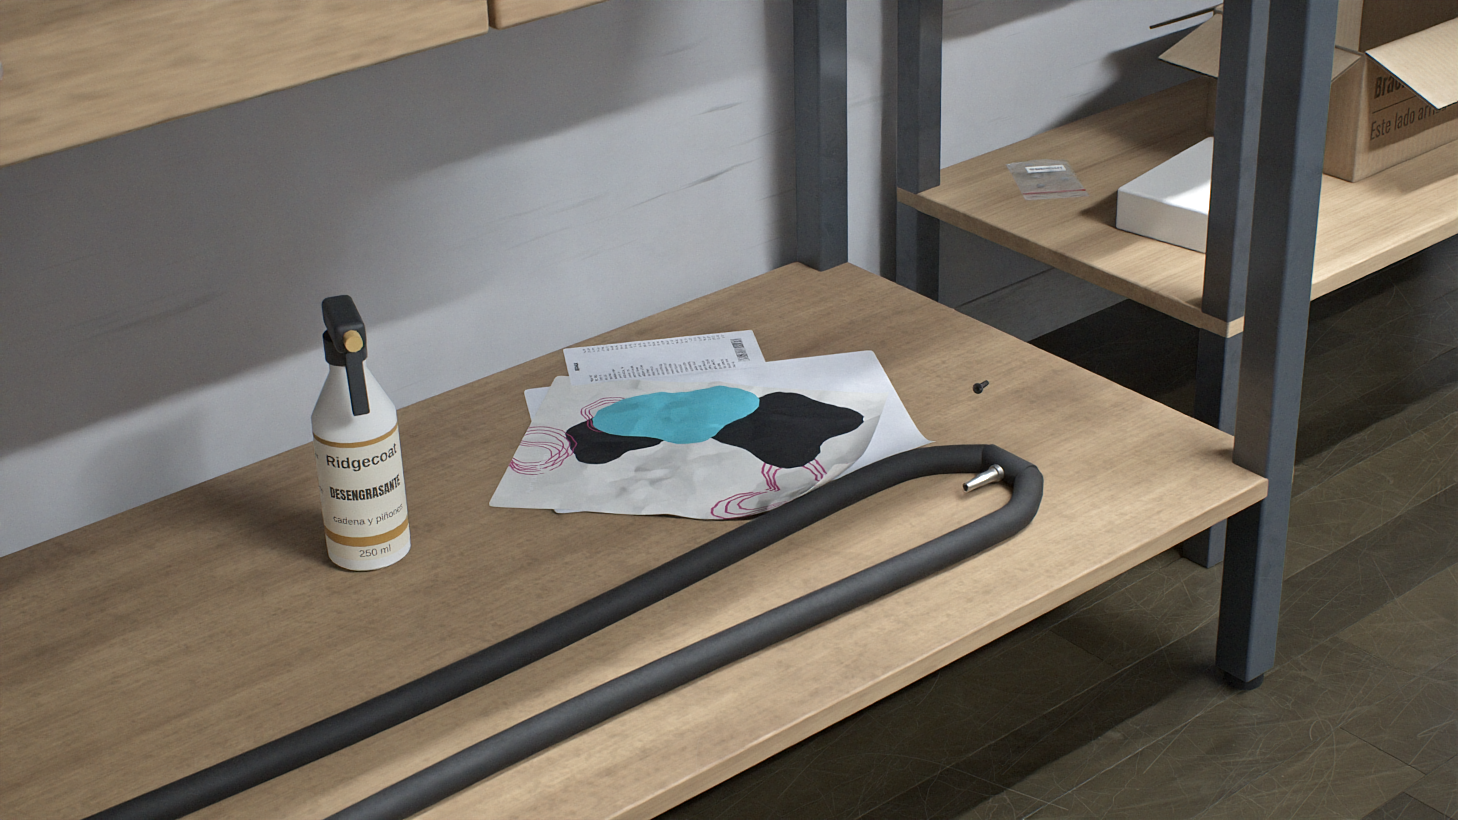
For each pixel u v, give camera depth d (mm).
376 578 1650
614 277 2015
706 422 1835
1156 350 2376
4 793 1437
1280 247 1654
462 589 1633
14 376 1676
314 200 1789
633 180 1990
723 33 1997
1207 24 2185
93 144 1651
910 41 2085
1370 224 2053
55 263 1665
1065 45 2289
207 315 1763
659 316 2019
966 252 2303
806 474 1761
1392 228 2044
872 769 1763
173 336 1750
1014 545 1664
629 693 1486
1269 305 1680
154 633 1594
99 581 1656
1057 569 1634
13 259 1643
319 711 1506
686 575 1614
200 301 1755
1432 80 2064
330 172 1789
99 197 1669
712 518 1706
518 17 1130
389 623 1597
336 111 1773
